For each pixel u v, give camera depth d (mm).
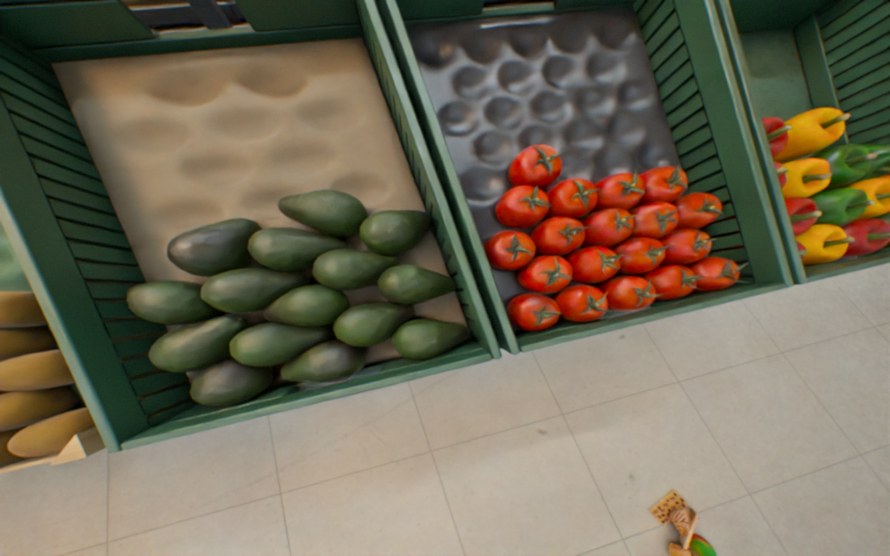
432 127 229
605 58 317
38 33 231
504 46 297
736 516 864
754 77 407
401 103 226
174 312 221
